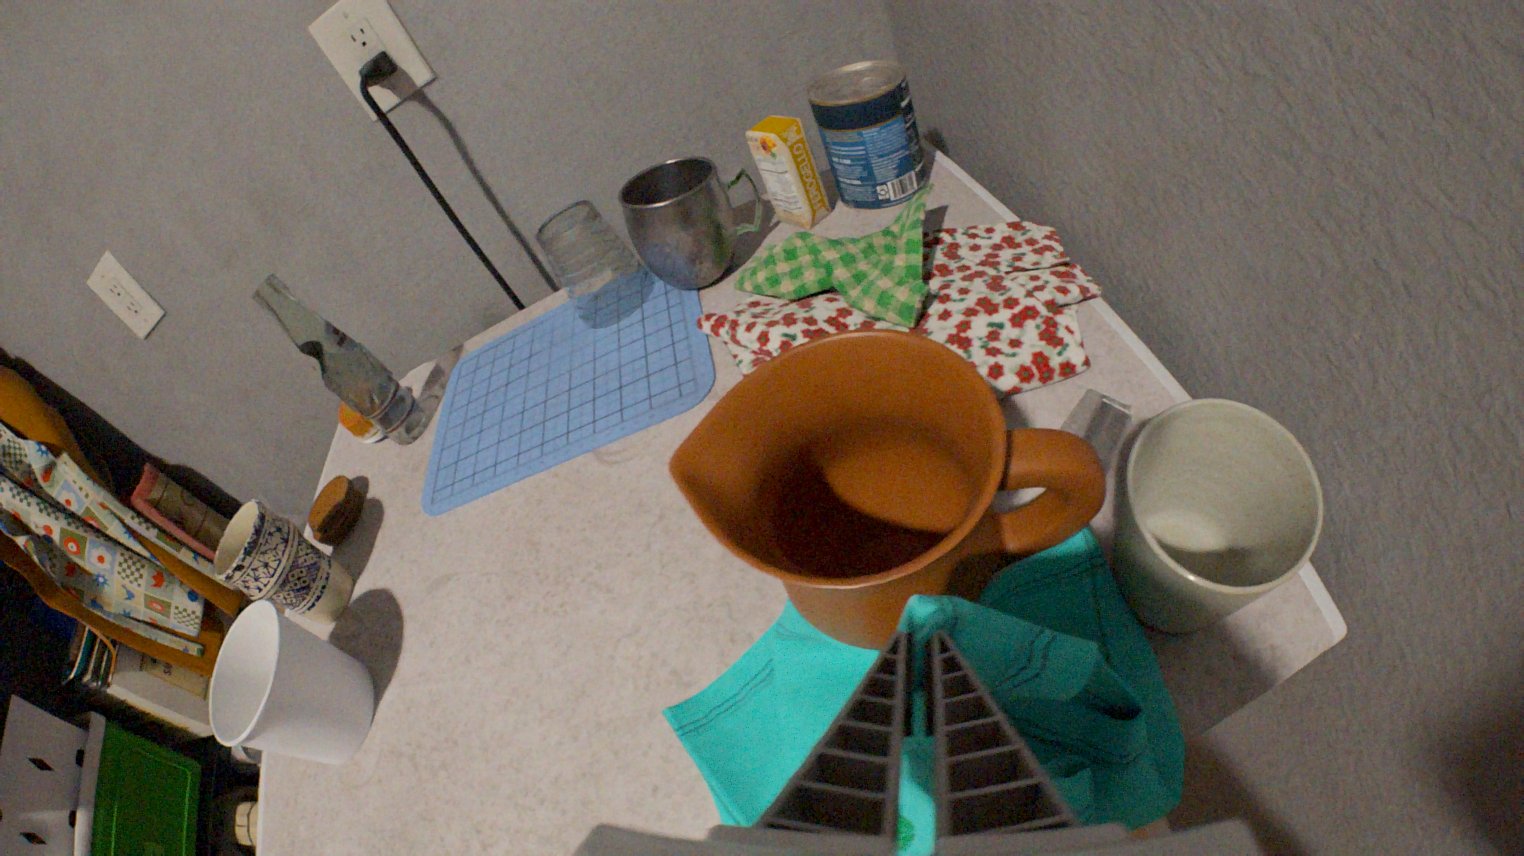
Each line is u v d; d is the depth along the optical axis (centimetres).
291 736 28.5
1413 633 14.7
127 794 46.8
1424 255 11.2
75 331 48.4
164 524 64.3
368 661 38.6
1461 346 10.5
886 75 42.8
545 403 48.9
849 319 40.4
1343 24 10.3
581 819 26.5
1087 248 38.7
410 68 45.5
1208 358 28.8
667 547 35.8
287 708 28.2
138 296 49.9
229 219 49.5
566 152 57.6
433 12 42.6
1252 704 31.3
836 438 26.2
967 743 9.0
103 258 44.0
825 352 22.5
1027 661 13.2
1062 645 13.6
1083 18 25.4
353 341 47.2
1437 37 6.6
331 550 49.3
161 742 70.3
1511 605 8.5
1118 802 17.1
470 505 45.1
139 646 58.8
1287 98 15.0
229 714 29.2
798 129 44.6
